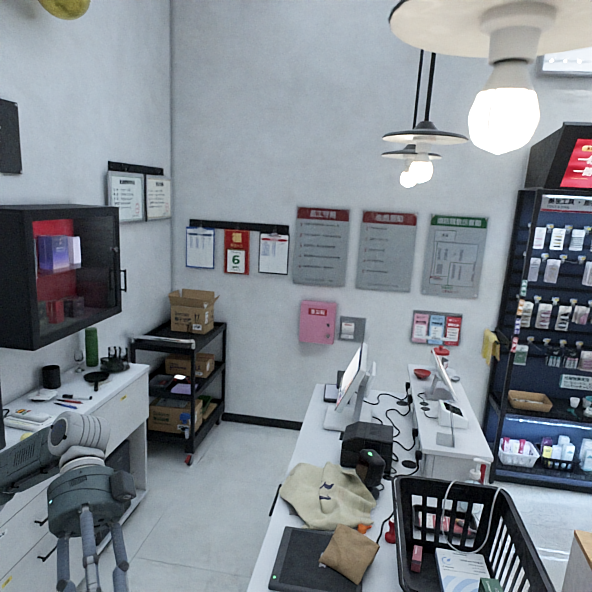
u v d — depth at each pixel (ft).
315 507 5.105
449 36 1.600
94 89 8.652
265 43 11.102
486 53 1.735
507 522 4.196
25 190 7.193
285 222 11.934
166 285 12.473
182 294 12.557
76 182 8.384
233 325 12.761
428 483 4.560
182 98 11.683
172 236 12.496
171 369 12.165
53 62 7.537
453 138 4.161
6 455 2.779
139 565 8.166
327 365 12.575
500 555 4.188
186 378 11.784
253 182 11.847
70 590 2.092
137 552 8.452
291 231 11.959
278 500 5.303
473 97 10.643
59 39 7.624
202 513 9.560
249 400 13.167
